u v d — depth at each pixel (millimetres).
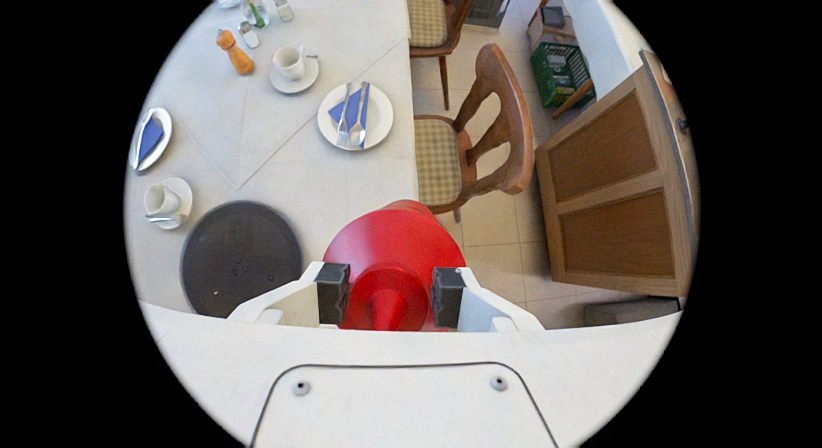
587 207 1018
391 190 646
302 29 717
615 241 877
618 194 848
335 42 714
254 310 63
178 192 598
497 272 1376
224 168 626
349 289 101
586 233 1036
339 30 723
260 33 707
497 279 1370
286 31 713
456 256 126
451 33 1101
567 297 1377
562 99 1482
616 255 873
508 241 1411
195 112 648
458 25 955
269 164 637
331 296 84
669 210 644
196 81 665
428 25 1074
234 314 61
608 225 910
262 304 66
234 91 666
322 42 712
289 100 671
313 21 725
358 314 105
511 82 670
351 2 747
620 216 850
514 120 689
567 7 1060
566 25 1470
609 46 876
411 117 691
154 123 609
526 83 1609
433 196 933
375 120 668
